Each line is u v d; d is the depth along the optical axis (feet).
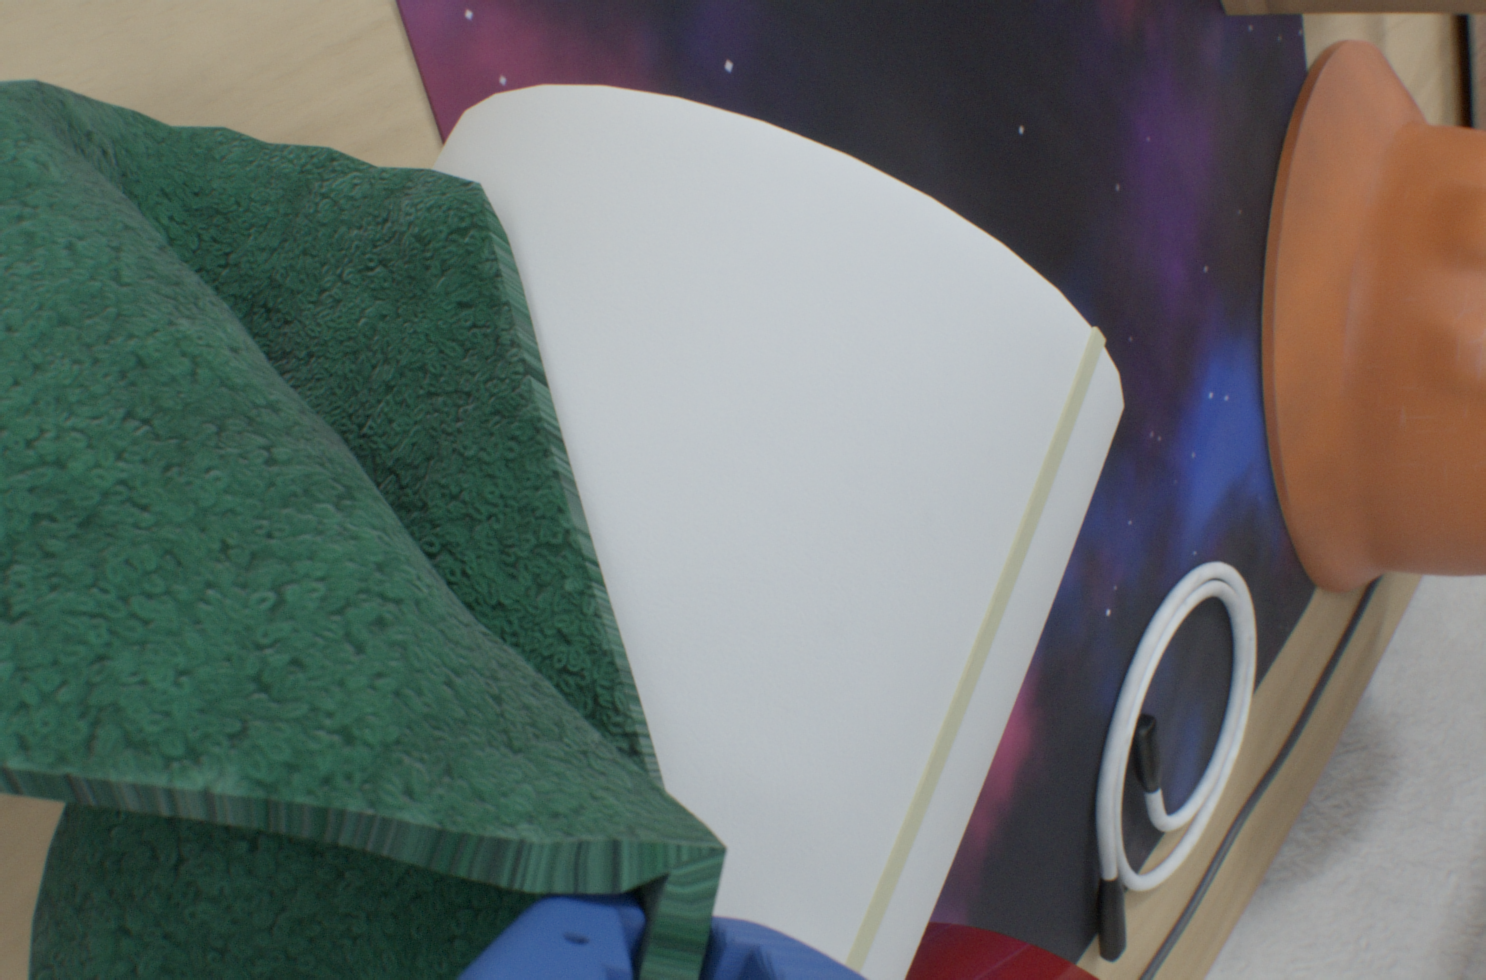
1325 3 1.239
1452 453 1.558
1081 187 1.144
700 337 0.430
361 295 0.450
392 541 0.344
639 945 0.304
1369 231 1.572
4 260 0.351
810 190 0.442
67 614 0.292
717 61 0.783
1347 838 2.040
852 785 0.435
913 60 0.930
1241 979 1.869
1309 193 1.510
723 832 0.411
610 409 0.424
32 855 0.542
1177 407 1.377
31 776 0.267
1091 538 1.268
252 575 0.314
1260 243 1.495
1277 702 1.843
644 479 0.419
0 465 0.311
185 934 0.351
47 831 0.547
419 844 0.284
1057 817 1.321
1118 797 1.388
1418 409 1.555
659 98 0.456
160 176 0.486
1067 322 0.483
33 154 0.385
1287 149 1.501
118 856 0.365
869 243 0.443
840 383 0.434
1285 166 1.497
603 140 0.458
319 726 0.291
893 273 0.443
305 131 0.592
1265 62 1.436
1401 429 1.579
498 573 0.392
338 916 0.350
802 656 0.424
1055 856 1.335
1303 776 2.030
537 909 0.286
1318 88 1.529
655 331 0.430
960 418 0.453
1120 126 1.184
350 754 0.288
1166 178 1.274
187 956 0.349
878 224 0.444
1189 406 1.402
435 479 0.410
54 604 0.293
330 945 0.348
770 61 0.818
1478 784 2.052
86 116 0.452
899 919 0.469
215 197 0.490
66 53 0.500
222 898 0.355
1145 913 1.584
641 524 0.416
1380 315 1.556
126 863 0.363
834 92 0.870
